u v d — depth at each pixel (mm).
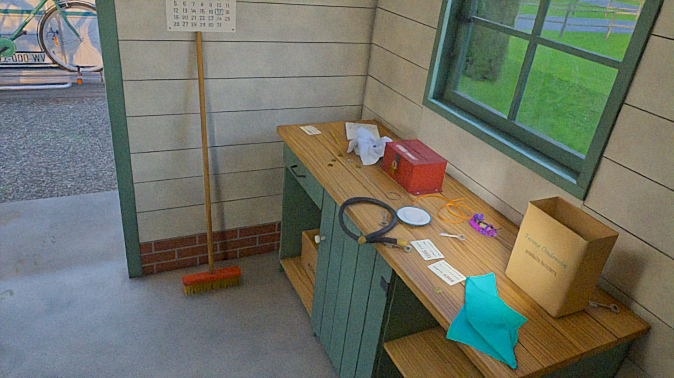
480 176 1926
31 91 4844
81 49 5087
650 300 1359
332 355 2121
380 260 1629
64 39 4978
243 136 2499
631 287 1406
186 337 2279
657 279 1334
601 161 1446
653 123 1296
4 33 4691
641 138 1330
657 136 1291
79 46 5067
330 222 1973
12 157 3618
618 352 1400
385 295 1608
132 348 2188
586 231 1362
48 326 2245
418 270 1465
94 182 3432
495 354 1194
